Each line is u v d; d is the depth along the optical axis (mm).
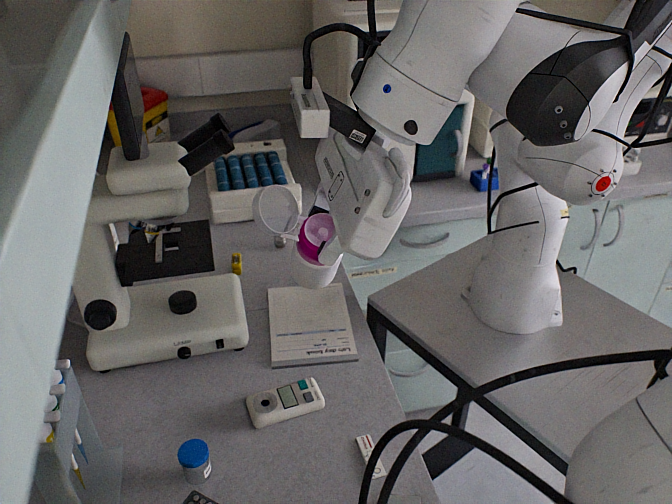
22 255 191
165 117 1567
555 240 926
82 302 917
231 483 800
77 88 311
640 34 502
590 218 1572
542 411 882
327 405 910
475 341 1004
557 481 1800
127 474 810
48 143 240
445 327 1033
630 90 788
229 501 778
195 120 1731
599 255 1667
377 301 1089
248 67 1646
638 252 1699
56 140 253
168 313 998
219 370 969
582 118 493
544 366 393
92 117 341
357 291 1527
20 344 178
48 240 221
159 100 1518
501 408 900
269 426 877
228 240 1281
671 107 1617
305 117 478
